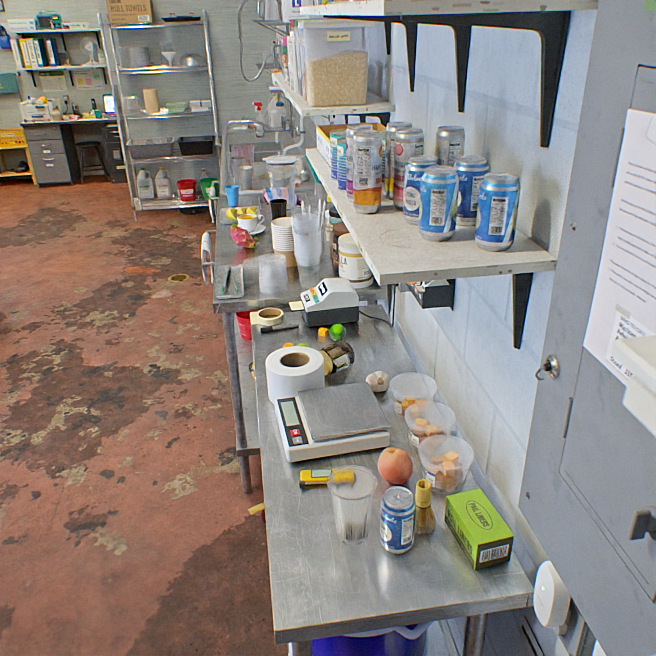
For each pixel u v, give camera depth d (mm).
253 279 2283
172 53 5338
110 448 2837
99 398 3212
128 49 5346
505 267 980
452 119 1424
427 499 1175
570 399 767
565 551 825
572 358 760
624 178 621
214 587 2135
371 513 1255
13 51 6814
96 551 2292
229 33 5707
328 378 1720
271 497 1303
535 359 1111
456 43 1284
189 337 3795
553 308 797
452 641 1794
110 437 2912
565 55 917
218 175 6289
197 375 3393
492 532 1116
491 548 1107
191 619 2024
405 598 1072
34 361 3577
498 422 1312
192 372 3423
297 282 2247
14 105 7303
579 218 715
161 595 2110
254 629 1985
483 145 1259
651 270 592
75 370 3474
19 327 3977
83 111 7444
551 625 977
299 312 2103
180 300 4292
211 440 2872
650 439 619
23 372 3468
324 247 2574
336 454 1406
